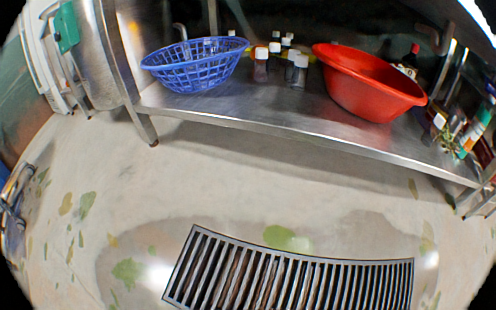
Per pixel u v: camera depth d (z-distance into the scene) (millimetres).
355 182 404
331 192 389
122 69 294
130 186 396
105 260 242
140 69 470
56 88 561
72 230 265
